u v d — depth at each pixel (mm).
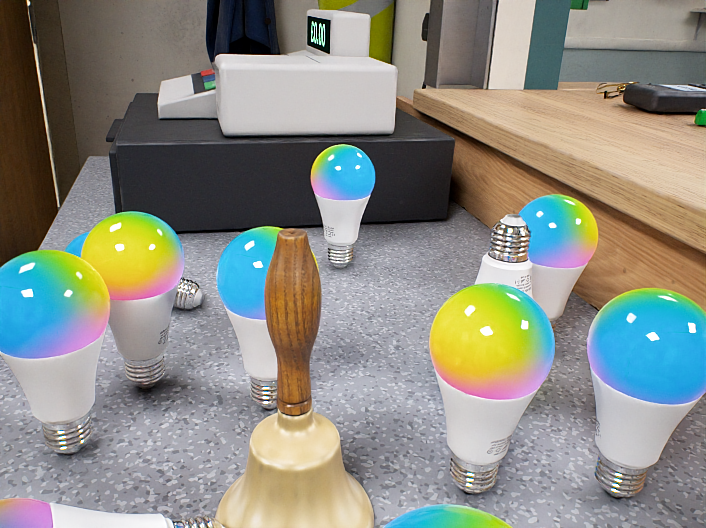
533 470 370
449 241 720
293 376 287
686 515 342
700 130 713
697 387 294
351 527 310
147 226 380
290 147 695
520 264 411
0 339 309
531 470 370
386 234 733
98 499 336
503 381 290
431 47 968
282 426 298
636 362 296
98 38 1825
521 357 288
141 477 352
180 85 873
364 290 590
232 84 668
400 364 472
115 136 760
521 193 687
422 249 693
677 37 4127
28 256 320
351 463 369
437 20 939
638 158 565
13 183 1492
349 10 1313
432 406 425
